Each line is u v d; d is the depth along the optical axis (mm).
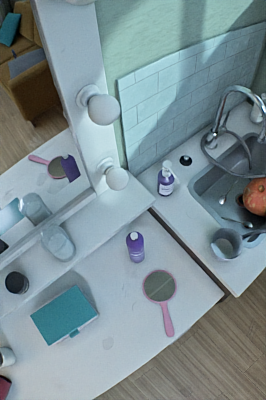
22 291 709
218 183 1116
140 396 1320
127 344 798
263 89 1060
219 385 1320
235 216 1047
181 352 1439
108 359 776
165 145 950
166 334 801
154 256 928
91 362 771
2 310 706
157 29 521
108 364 768
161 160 1003
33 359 772
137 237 739
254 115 1044
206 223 887
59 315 775
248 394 1266
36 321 766
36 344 797
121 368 761
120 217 828
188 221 893
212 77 811
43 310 782
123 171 672
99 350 790
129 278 897
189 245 870
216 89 890
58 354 783
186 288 873
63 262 772
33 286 741
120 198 856
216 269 817
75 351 789
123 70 562
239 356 1395
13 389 714
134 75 585
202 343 1455
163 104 753
